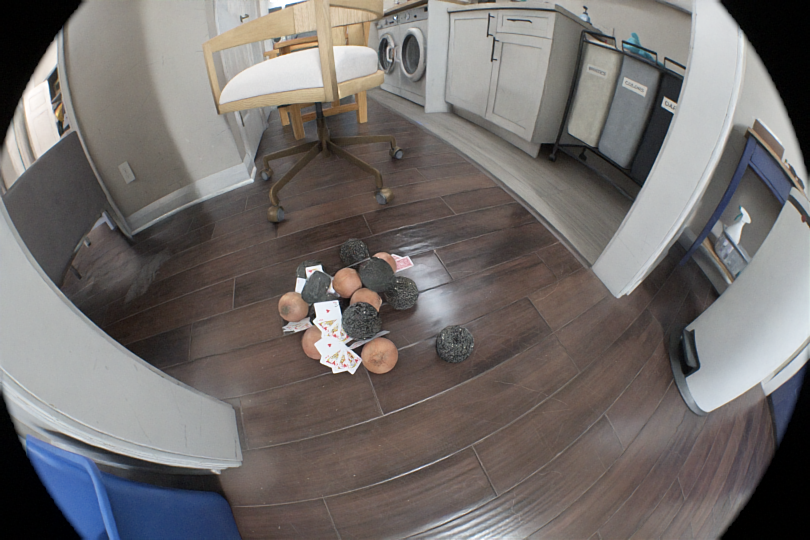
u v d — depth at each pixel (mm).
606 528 201
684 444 255
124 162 615
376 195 863
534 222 834
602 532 197
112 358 155
